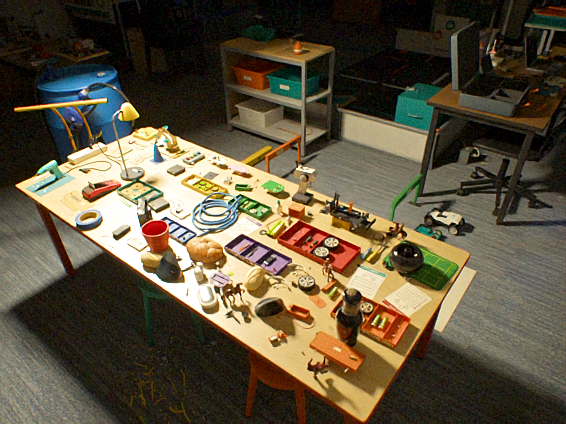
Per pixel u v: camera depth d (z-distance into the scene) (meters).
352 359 1.213
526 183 3.241
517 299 2.295
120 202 1.944
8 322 2.222
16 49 3.795
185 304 1.448
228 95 3.841
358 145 3.788
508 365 1.967
